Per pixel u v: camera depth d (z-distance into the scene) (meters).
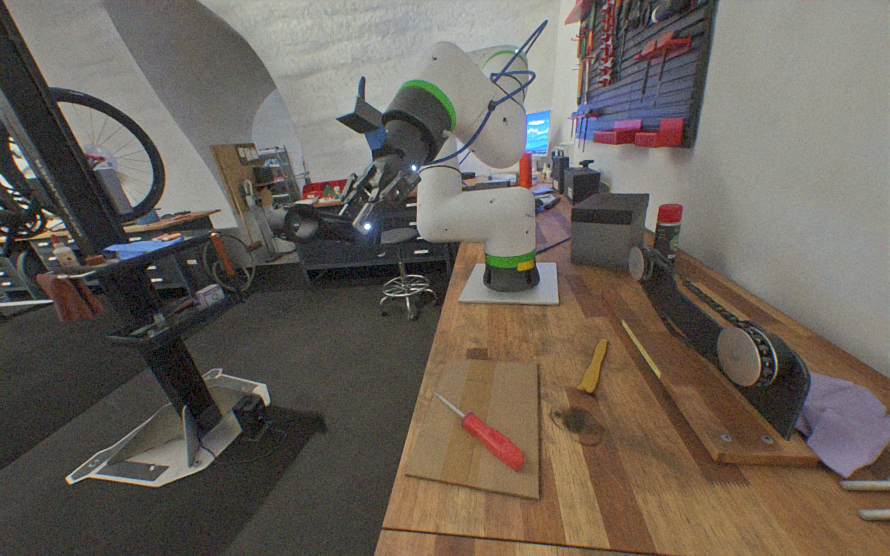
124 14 2.544
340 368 2.001
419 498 0.390
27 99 1.080
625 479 0.378
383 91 2.939
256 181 4.383
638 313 0.653
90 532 1.255
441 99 0.463
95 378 2.270
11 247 1.507
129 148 3.631
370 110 0.404
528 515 0.357
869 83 0.480
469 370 0.583
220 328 2.729
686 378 0.482
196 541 1.172
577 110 1.974
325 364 2.060
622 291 0.742
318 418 1.643
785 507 0.332
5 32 1.037
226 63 3.510
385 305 2.713
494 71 0.716
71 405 2.019
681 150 0.968
